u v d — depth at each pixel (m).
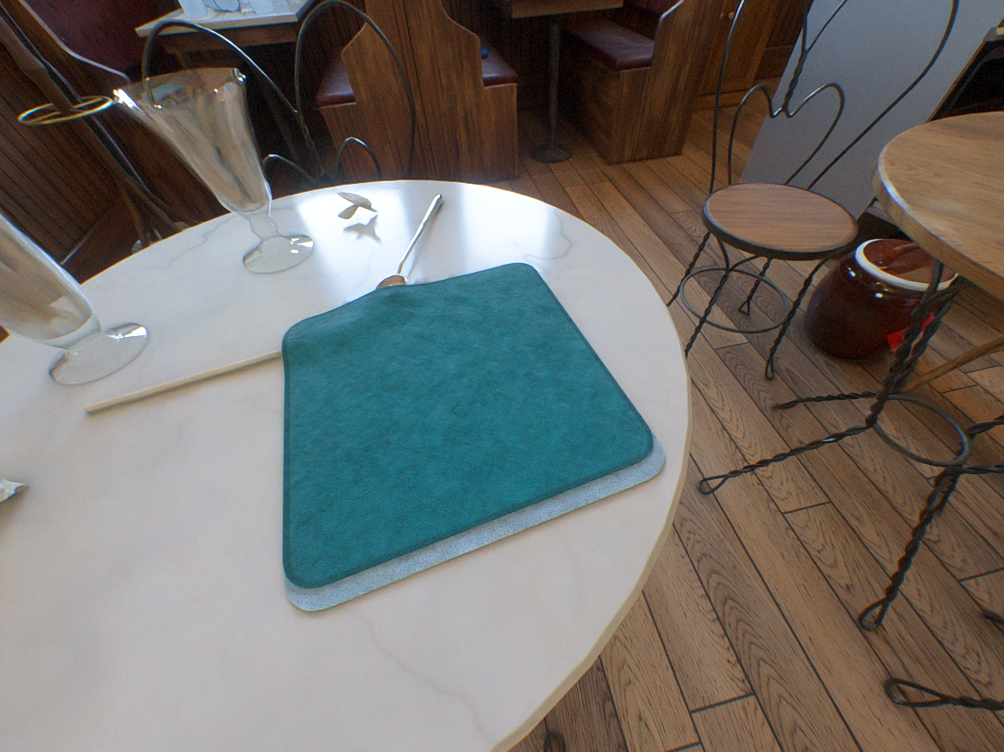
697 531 0.920
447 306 0.340
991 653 0.750
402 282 0.365
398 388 0.283
